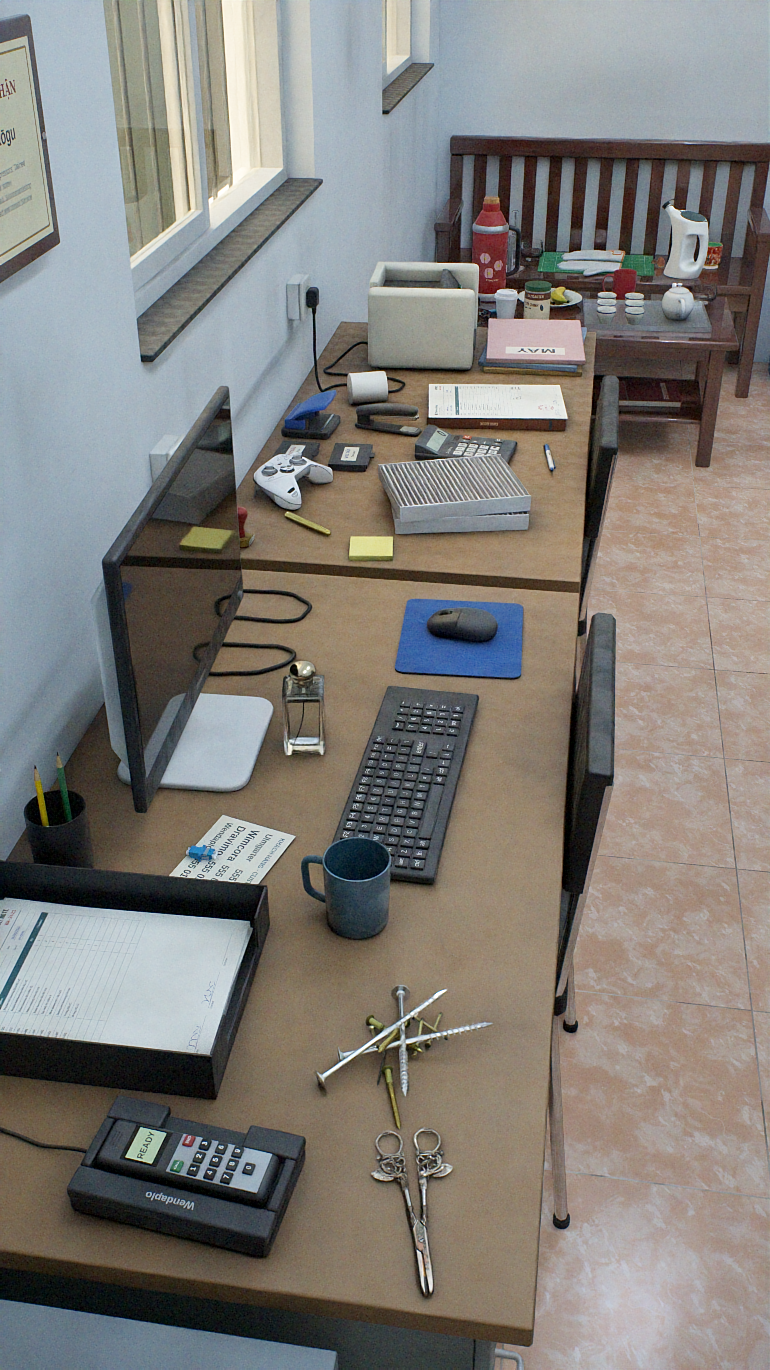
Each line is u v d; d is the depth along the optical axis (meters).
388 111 3.847
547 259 5.183
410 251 4.682
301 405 2.780
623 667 3.377
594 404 4.578
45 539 1.636
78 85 1.623
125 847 1.600
